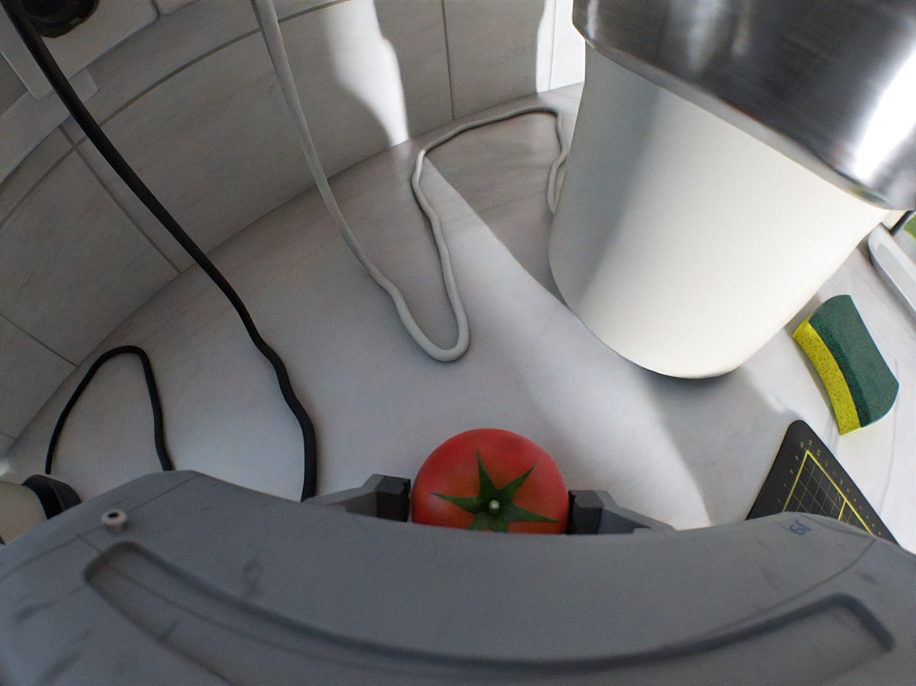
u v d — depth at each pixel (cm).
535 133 28.0
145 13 8.1
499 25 24.1
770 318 9.6
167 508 5.9
